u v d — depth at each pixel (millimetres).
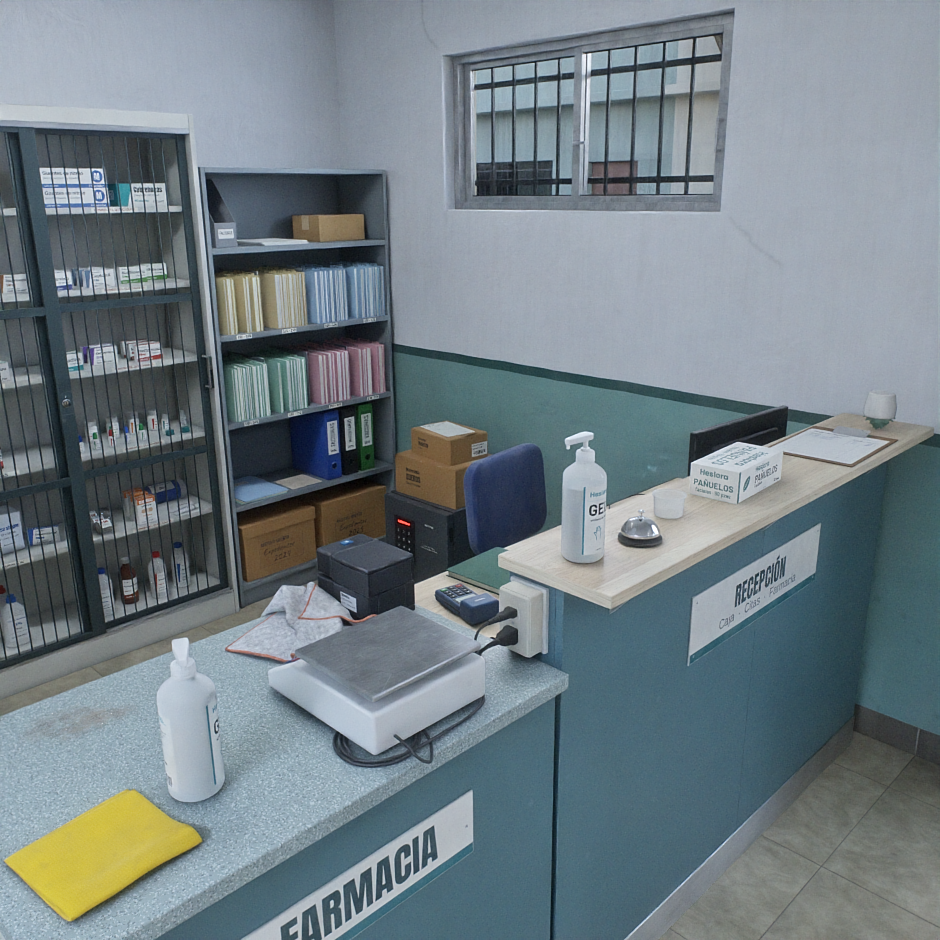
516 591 1588
